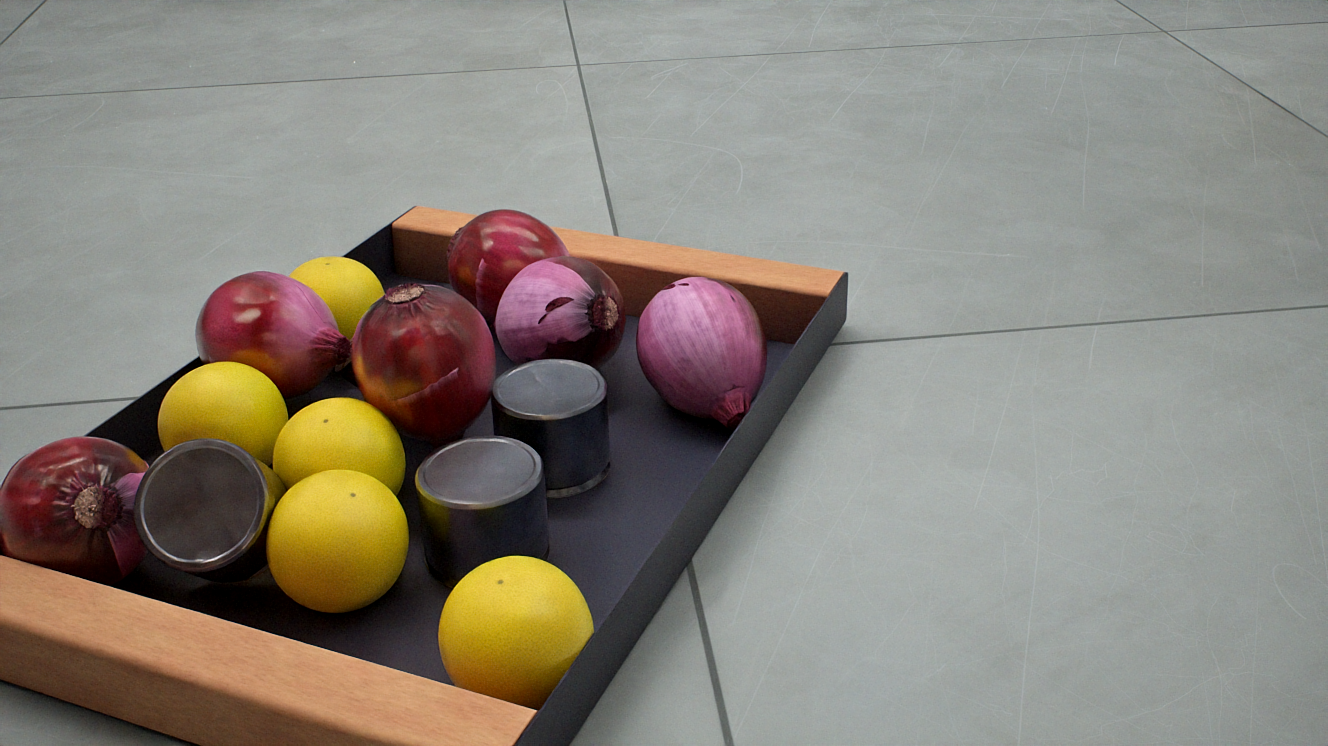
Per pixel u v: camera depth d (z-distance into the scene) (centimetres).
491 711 53.5
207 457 63.4
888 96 127.6
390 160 116.2
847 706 59.0
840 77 132.7
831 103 126.3
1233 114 121.4
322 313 76.5
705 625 63.7
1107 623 63.3
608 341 79.9
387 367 68.6
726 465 70.1
